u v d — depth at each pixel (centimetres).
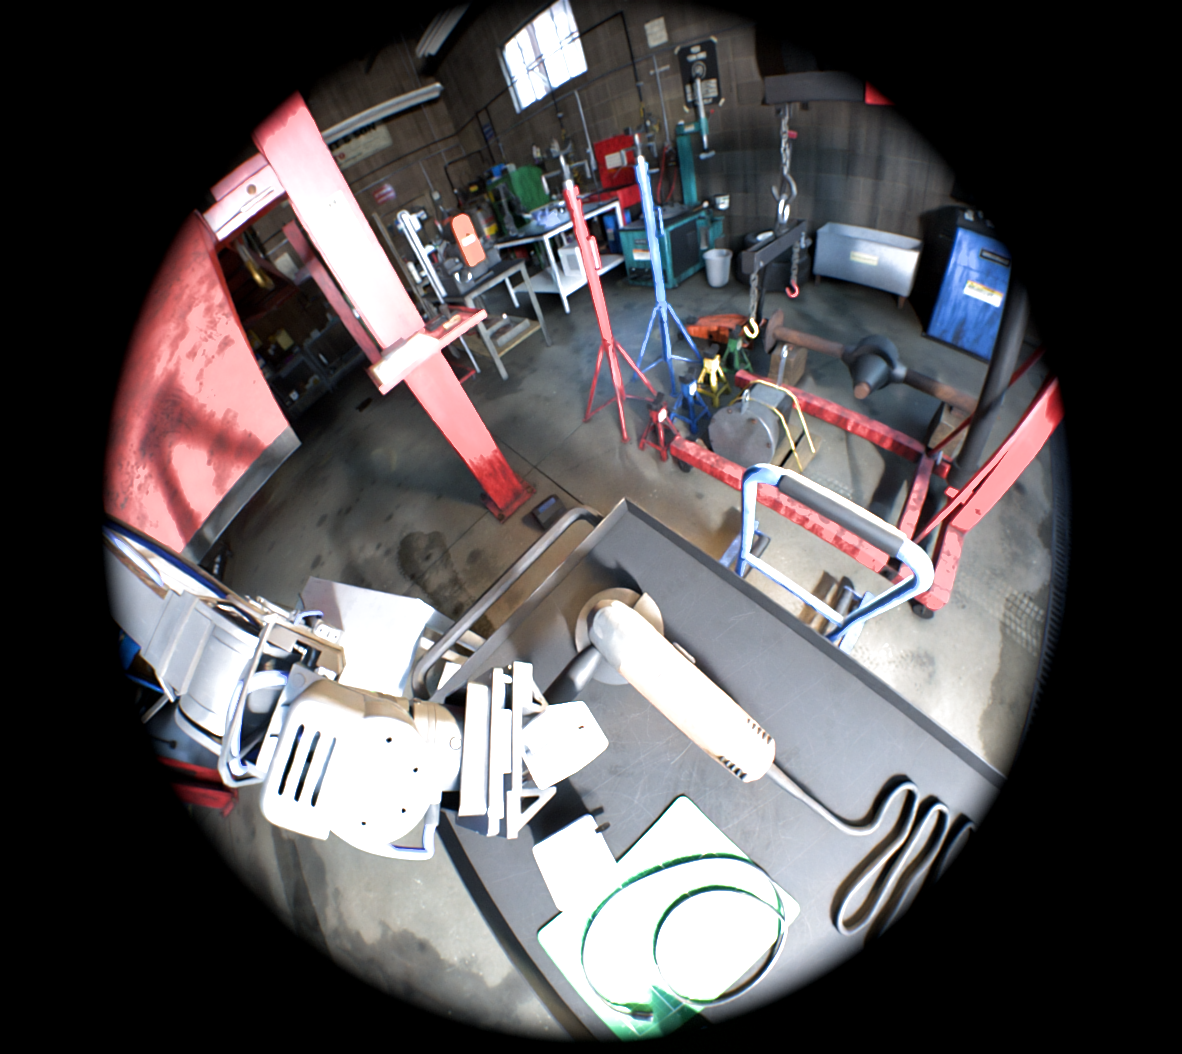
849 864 20.2
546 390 249.8
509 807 19.1
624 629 33.2
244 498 40.1
